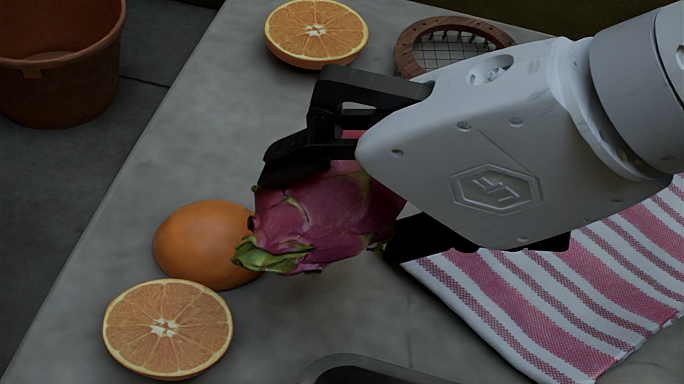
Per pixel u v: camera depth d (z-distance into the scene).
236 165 0.655
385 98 0.410
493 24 0.765
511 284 0.607
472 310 0.589
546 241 0.480
